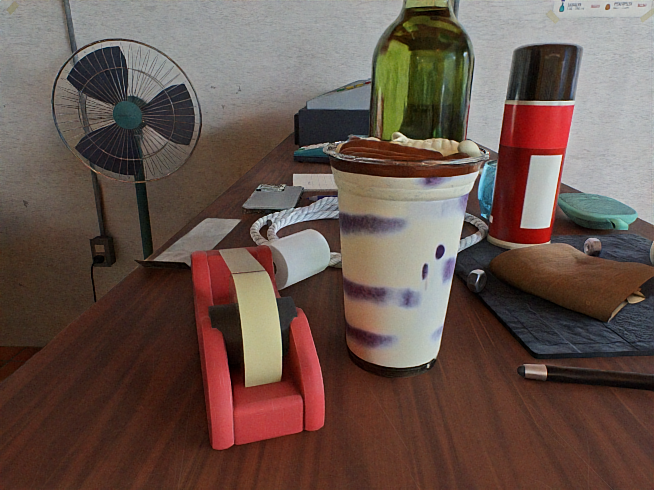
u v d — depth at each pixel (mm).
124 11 1652
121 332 348
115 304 391
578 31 1609
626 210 574
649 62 1630
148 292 414
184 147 1790
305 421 246
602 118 1692
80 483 220
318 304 395
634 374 290
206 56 1685
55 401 274
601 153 1729
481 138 1730
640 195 1771
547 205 500
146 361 313
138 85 1727
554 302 383
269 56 1675
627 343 334
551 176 490
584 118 1694
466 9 1602
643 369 312
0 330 2076
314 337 344
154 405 271
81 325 358
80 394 280
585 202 600
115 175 1836
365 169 250
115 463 231
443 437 249
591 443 247
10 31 1691
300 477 223
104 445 242
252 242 545
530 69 465
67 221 1905
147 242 1623
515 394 284
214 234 569
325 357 319
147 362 312
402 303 276
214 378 233
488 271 458
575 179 1762
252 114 1740
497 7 1596
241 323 240
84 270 1969
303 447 241
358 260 278
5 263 1975
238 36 1660
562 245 430
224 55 1681
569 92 467
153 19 1656
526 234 508
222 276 348
